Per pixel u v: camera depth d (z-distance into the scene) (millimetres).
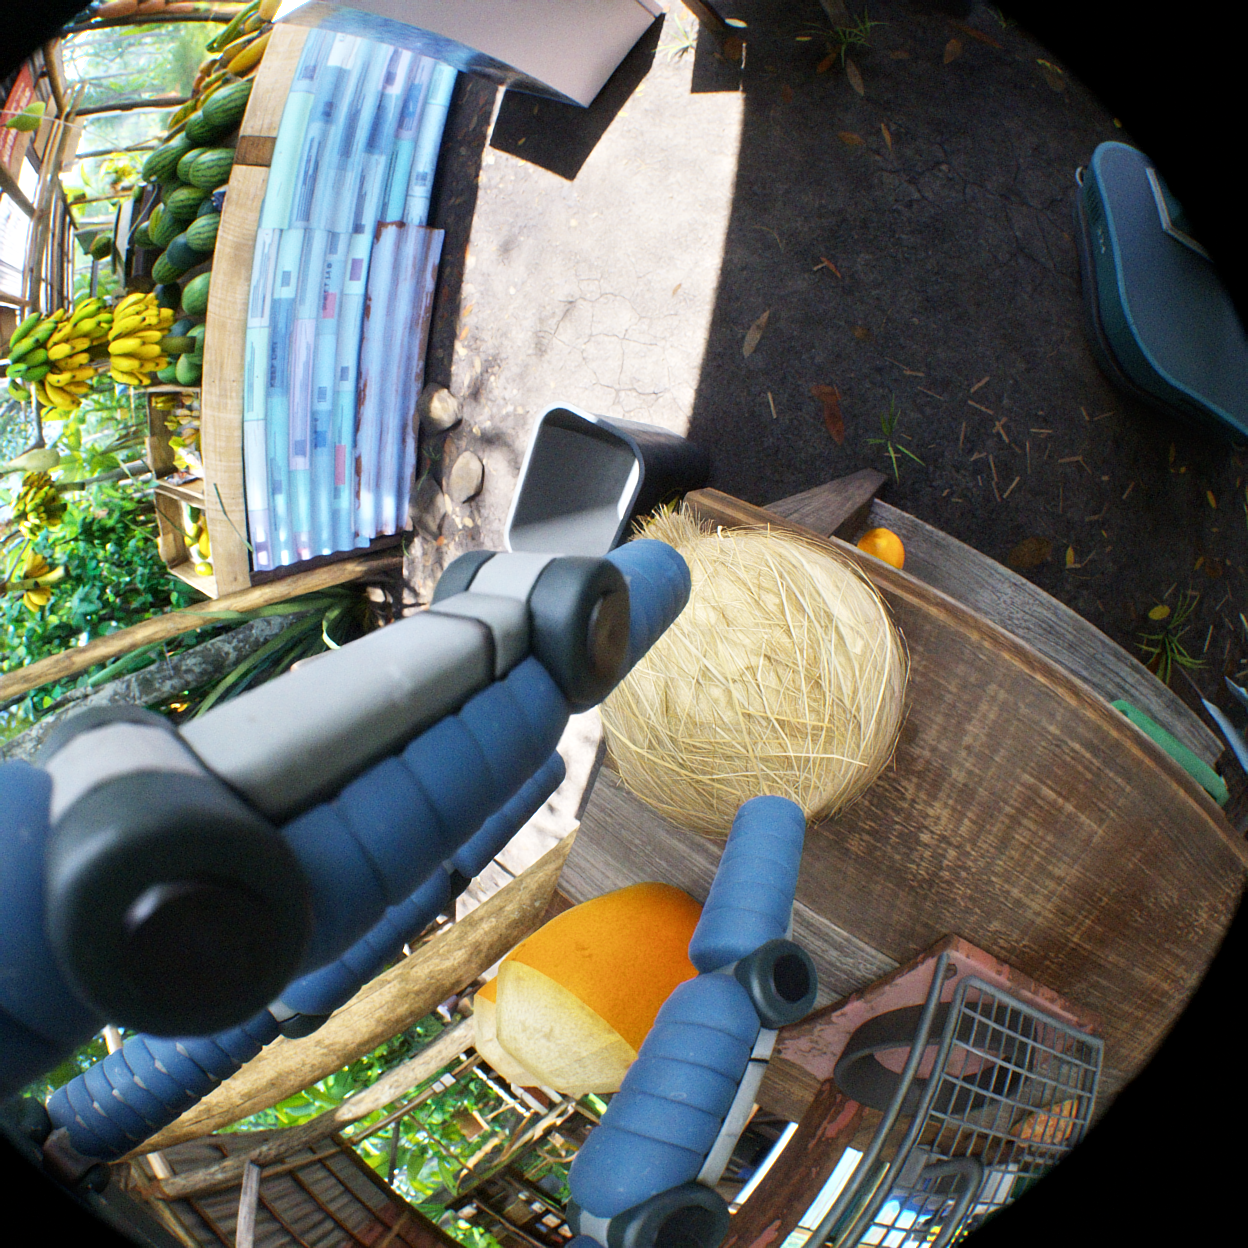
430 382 1601
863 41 286
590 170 914
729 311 862
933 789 157
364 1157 2926
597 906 265
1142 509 344
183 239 895
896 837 173
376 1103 806
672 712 119
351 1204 990
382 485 1793
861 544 526
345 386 1498
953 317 540
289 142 826
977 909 139
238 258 994
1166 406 206
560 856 650
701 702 115
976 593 464
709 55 539
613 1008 192
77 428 6530
